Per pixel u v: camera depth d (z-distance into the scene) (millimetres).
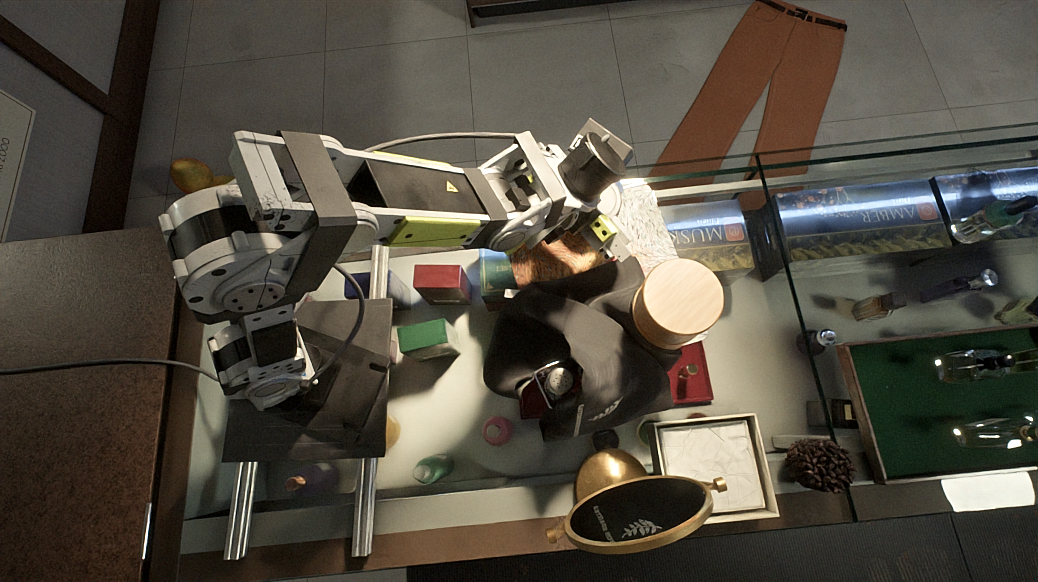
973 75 1811
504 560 1400
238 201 335
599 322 611
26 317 753
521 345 697
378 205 406
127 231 790
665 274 527
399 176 392
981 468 628
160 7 2078
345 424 657
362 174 385
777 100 1811
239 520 634
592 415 570
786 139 1757
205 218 323
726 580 1362
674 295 520
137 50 1930
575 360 523
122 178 1792
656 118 1814
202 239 318
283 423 662
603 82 1871
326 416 653
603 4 1982
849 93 1811
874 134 1757
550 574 1384
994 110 1765
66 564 647
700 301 517
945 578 1341
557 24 1962
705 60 1881
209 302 343
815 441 598
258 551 652
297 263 341
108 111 1727
